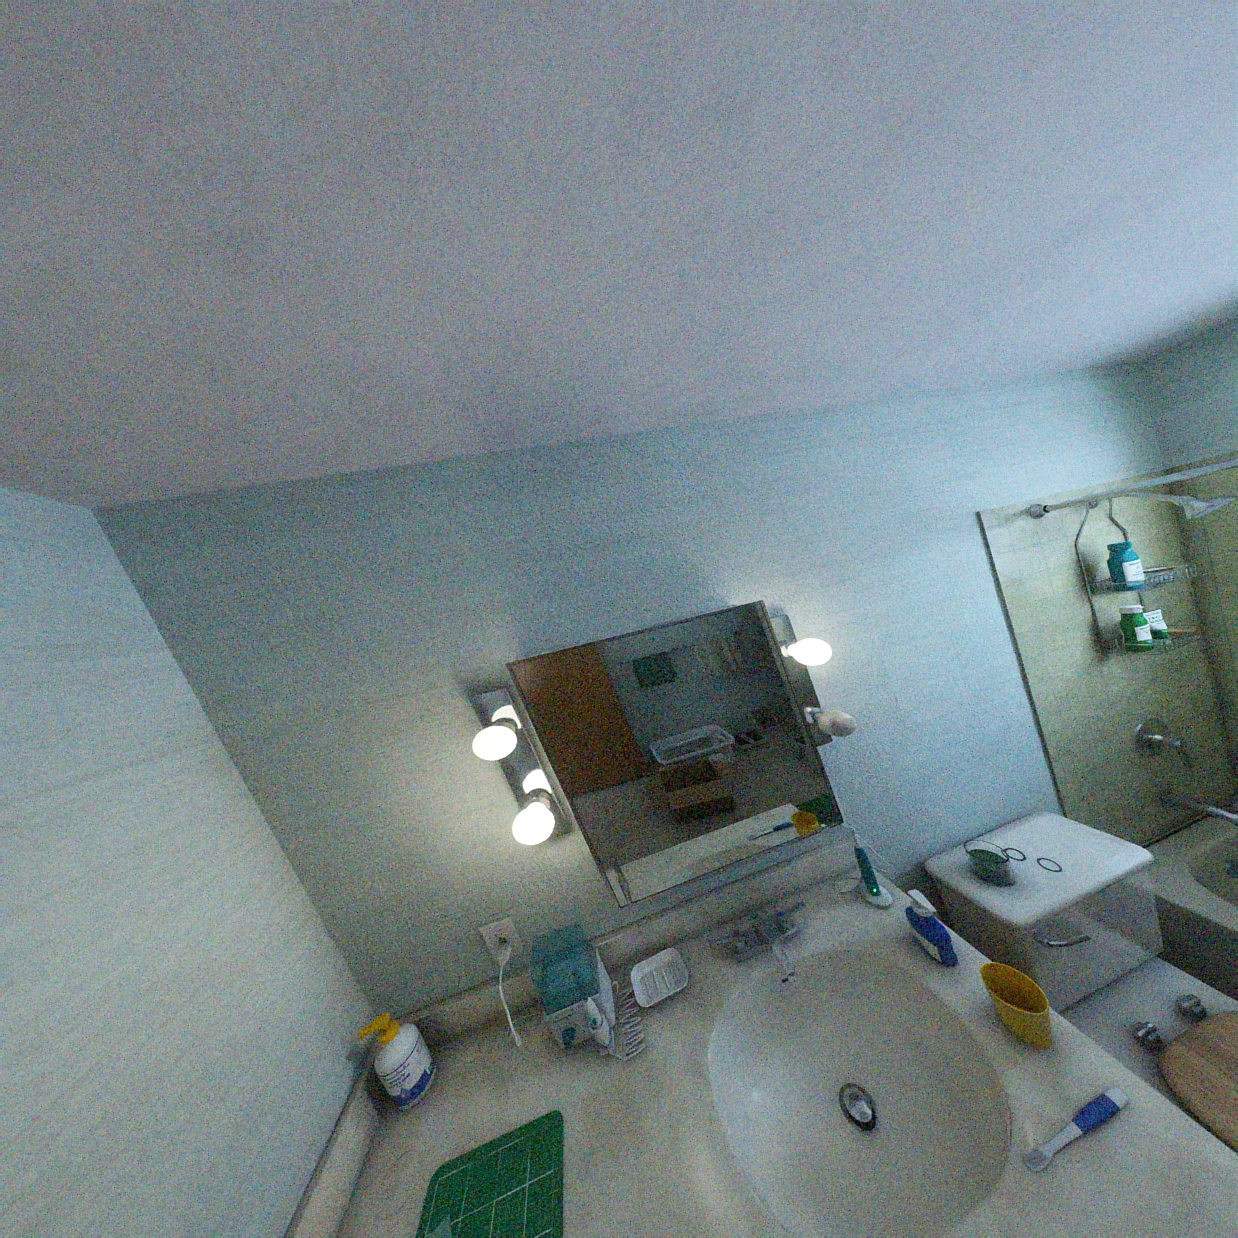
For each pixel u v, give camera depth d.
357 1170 0.553
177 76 0.214
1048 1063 0.502
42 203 0.251
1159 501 1.084
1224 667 1.134
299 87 0.228
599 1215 0.463
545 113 0.265
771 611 0.848
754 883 0.837
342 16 0.207
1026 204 0.438
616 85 0.259
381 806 0.695
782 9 0.242
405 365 0.459
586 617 0.762
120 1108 0.386
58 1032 0.370
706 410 0.750
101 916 0.428
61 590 0.517
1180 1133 0.424
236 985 0.521
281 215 0.287
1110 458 1.049
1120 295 0.686
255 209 0.280
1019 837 0.935
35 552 0.507
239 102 0.228
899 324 0.615
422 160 0.274
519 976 0.739
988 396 0.954
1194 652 1.137
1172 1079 0.653
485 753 0.592
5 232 0.260
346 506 0.667
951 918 0.918
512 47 0.232
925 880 0.964
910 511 0.916
